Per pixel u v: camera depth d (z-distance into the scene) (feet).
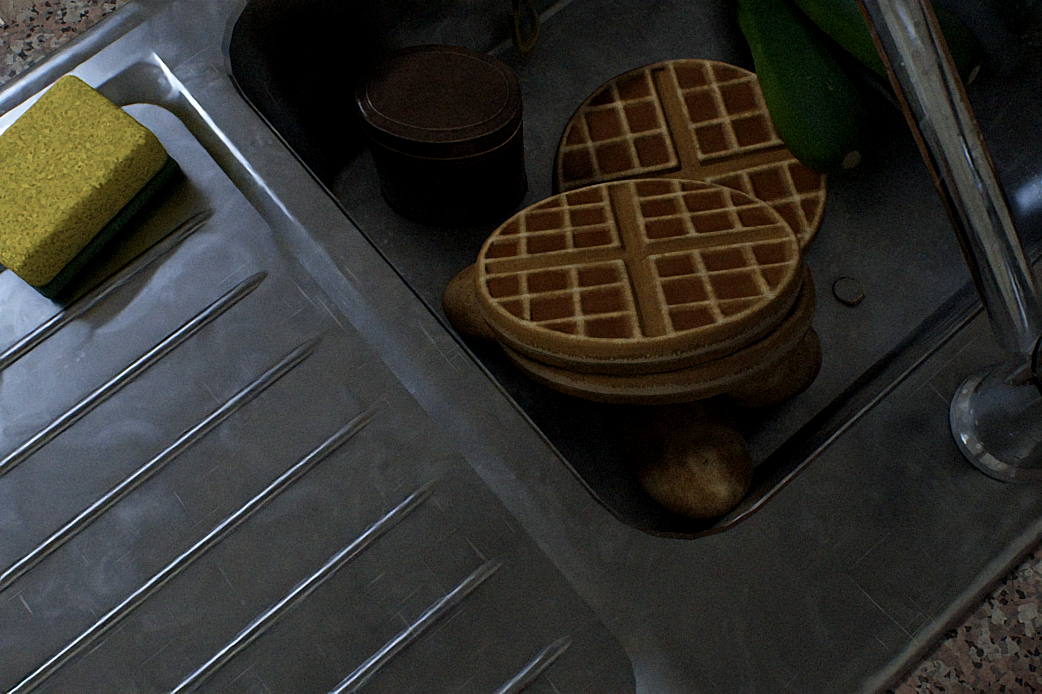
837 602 1.402
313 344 1.573
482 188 2.087
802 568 1.419
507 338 1.674
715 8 2.400
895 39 1.102
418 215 2.212
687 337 1.556
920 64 1.110
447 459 1.509
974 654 1.383
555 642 1.417
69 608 1.458
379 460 1.513
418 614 1.438
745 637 1.391
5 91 1.718
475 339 2.041
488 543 1.467
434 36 2.203
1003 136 2.126
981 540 1.422
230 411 1.539
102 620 1.442
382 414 1.536
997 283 1.238
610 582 1.422
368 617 1.439
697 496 1.765
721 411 1.862
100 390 1.555
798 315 1.672
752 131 2.155
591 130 2.172
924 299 2.143
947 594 1.396
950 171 1.170
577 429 2.077
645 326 1.611
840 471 1.462
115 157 1.563
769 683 1.371
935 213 2.207
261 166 1.659
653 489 1.834
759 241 1.755
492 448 1.491
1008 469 1.421
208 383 1.562
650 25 2.391
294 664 1.421
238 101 1.702
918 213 2.208
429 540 1.471
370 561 1.464
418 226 2.241
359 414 1.533
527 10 2.320
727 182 2.116
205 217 1.651
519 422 1.502
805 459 1.487
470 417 1.508
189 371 1.570
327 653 1.425
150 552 1.480
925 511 1.439
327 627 1.436
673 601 1.410
